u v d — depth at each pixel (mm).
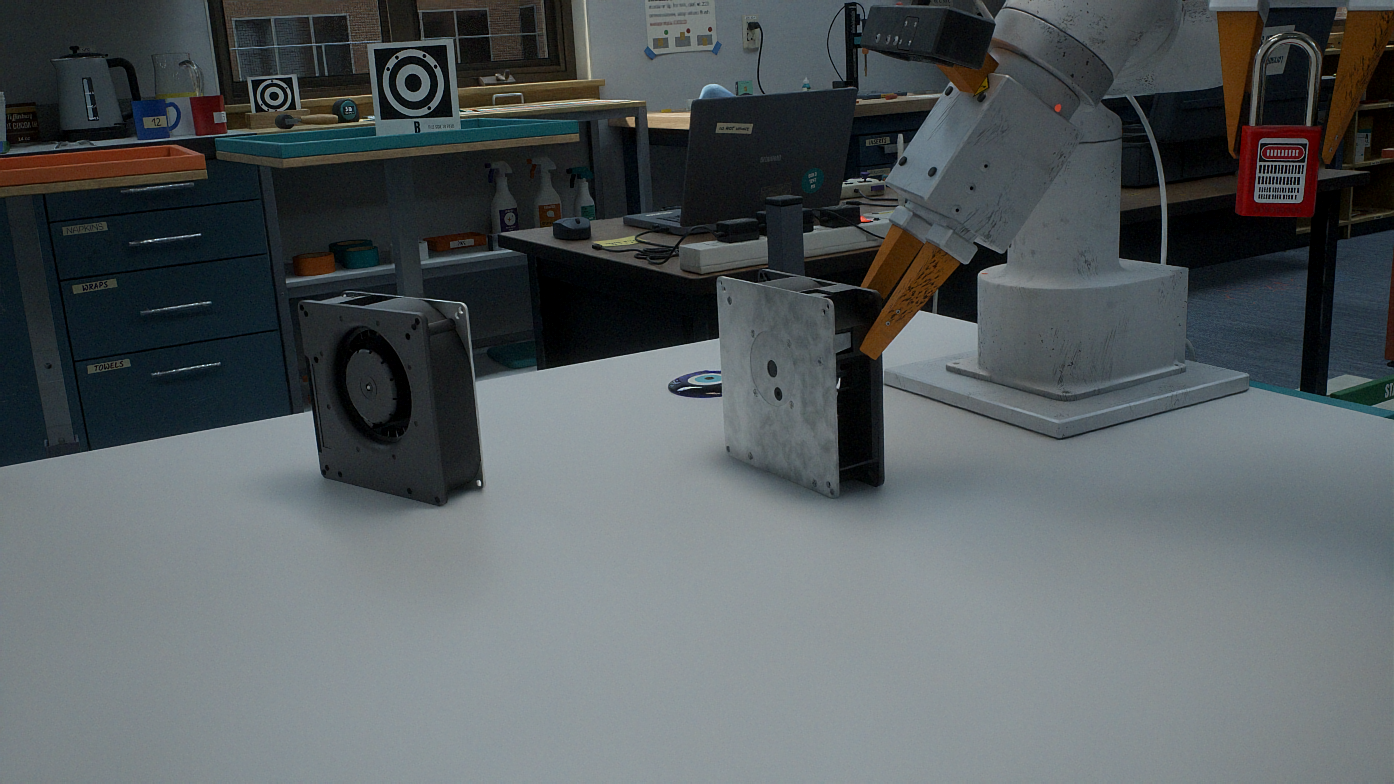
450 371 777
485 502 789
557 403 1006
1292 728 485
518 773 486
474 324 4218
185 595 671
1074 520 705
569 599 641
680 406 978
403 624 622
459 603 643
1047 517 712
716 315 1824
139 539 758
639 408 979
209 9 3703
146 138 3127
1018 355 917
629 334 2139
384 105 1835
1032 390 908
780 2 4595
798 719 514
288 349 3541
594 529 734
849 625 594
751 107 2095
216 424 3280
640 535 721
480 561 696
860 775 472
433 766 494
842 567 661
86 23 3450
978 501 743
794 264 1438
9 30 3357
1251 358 4053
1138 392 897
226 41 3773
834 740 497
